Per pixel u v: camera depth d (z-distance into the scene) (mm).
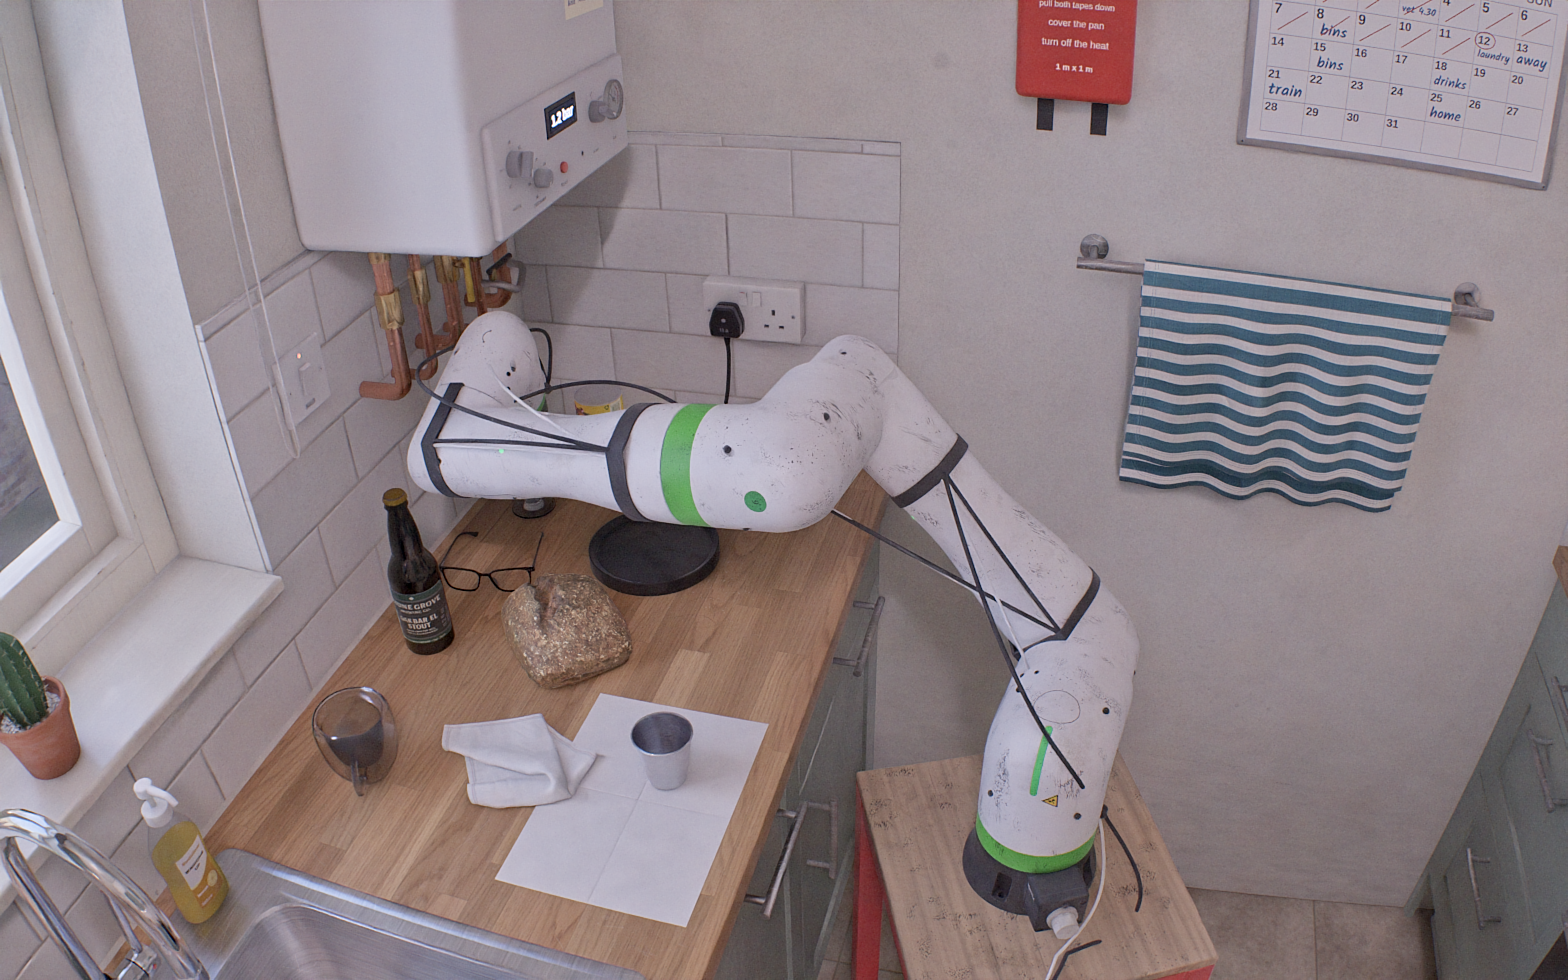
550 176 1253
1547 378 1410
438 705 1357
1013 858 1182
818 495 1083
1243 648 1795
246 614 1209
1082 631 1242
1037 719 1089
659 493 1136
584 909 1099
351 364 1388
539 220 1729
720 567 1579
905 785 1386
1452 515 1564
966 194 1538
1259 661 1799
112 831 1027
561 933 1073
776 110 1548
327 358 1337
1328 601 1704
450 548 1574
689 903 1104
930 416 1247
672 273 1717
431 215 1184
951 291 1620
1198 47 1343
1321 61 1294
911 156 1531
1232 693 1848
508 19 1155
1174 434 1537
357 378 1405
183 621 1195
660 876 1134
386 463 1494
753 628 1468
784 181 1591
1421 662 1710
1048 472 1729
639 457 1139
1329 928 1991
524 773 1242
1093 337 1595
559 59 1284
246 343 1186
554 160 1291
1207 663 1830
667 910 1096
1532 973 1348
